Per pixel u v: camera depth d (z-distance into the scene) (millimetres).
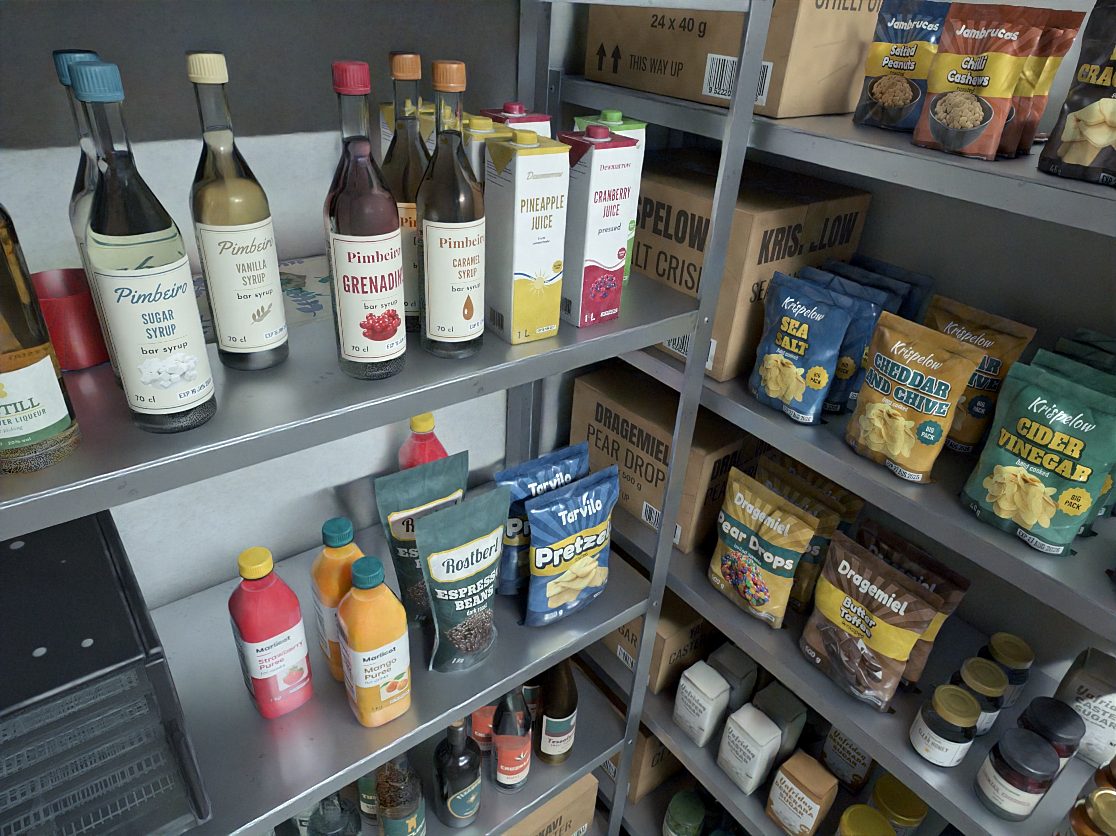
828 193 1114
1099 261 958
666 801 1728
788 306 992
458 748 1214
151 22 849
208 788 931
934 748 985
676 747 1436
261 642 941
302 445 704
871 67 897
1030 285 1030
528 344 866
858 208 1134
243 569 912
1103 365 842
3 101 800
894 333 893
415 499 1061
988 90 730
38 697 691
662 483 1334
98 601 796
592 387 1416
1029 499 800
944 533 861
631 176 854
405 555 1093
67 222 885
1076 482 767
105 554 858
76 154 861
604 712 1520
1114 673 967
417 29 1040
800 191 1114
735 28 930
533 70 1173
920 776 985
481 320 818
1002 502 820
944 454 977
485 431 1476
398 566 1117
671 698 1525
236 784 937
